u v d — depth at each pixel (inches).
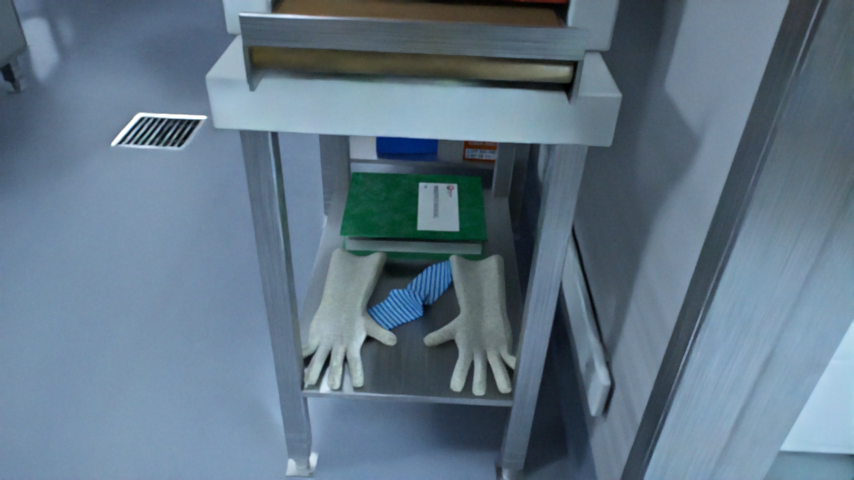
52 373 55.97
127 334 60.03
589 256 50.18
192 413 53.12
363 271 52.88
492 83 29.84
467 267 53.81
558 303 60.40
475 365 45.02
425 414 53.91
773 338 28.89
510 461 47.34
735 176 26.10
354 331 47.32
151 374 56.28
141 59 113.59
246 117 30.45
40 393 54.19
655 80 36.86
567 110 29.83
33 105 97.51
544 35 26.05
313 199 79.56
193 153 87.61
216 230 73.65
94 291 64.62
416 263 55.24
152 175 82.68
